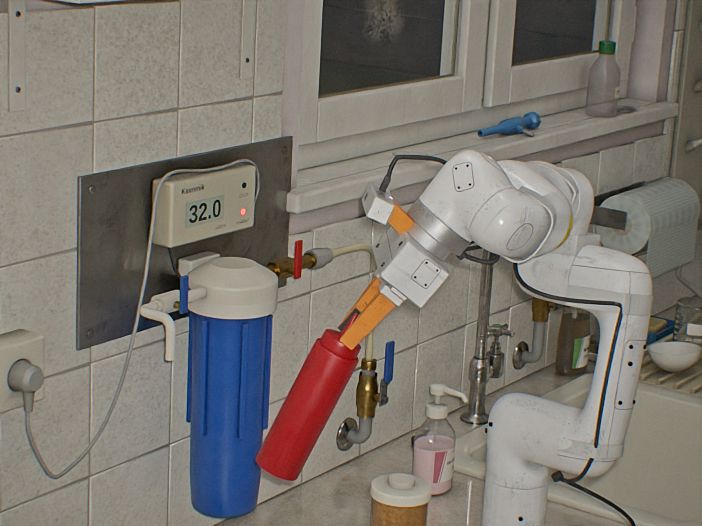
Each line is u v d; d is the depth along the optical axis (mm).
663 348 3086
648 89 3274
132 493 2135
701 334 3082
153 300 1980
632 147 3202
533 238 1793
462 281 2748
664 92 3295
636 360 1931
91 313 1993
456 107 2725
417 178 2514
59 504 2023
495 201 1755
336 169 2449
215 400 2093
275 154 2238
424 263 1759
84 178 1937
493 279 2837
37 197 1887
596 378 1923
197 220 2069
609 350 1913
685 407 2898
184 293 1978
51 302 1940
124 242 2017
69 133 1910
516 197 1763
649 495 2966
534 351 2944
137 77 1987
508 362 2945
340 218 2424
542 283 1971
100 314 2007
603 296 1918
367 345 2477
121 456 2102
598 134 3005
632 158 3212
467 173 1774
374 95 2516
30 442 1958
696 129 3412
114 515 2114
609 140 3128
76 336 1985
